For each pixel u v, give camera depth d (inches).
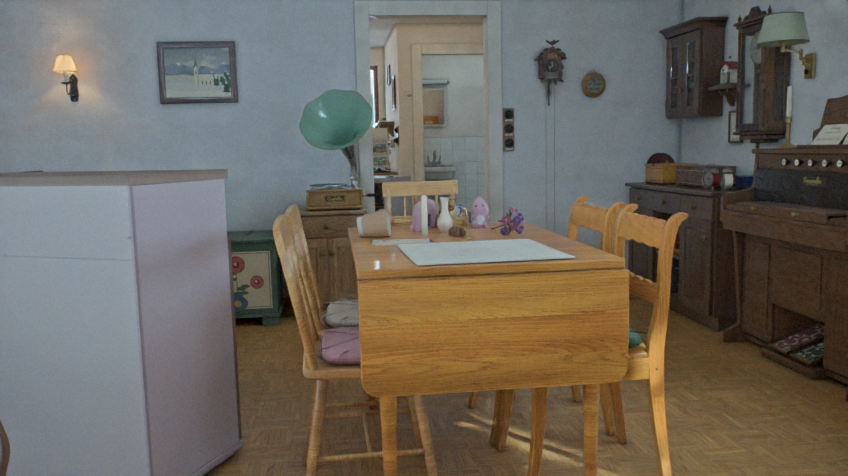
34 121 190.20
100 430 88.68
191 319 93.66
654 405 89.23
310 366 84.50
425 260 81.90
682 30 193.75
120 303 85.25
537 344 80.17
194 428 94.67
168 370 89.65
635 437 107.57
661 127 210.86
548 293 79.63
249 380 138.70
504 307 79.21
